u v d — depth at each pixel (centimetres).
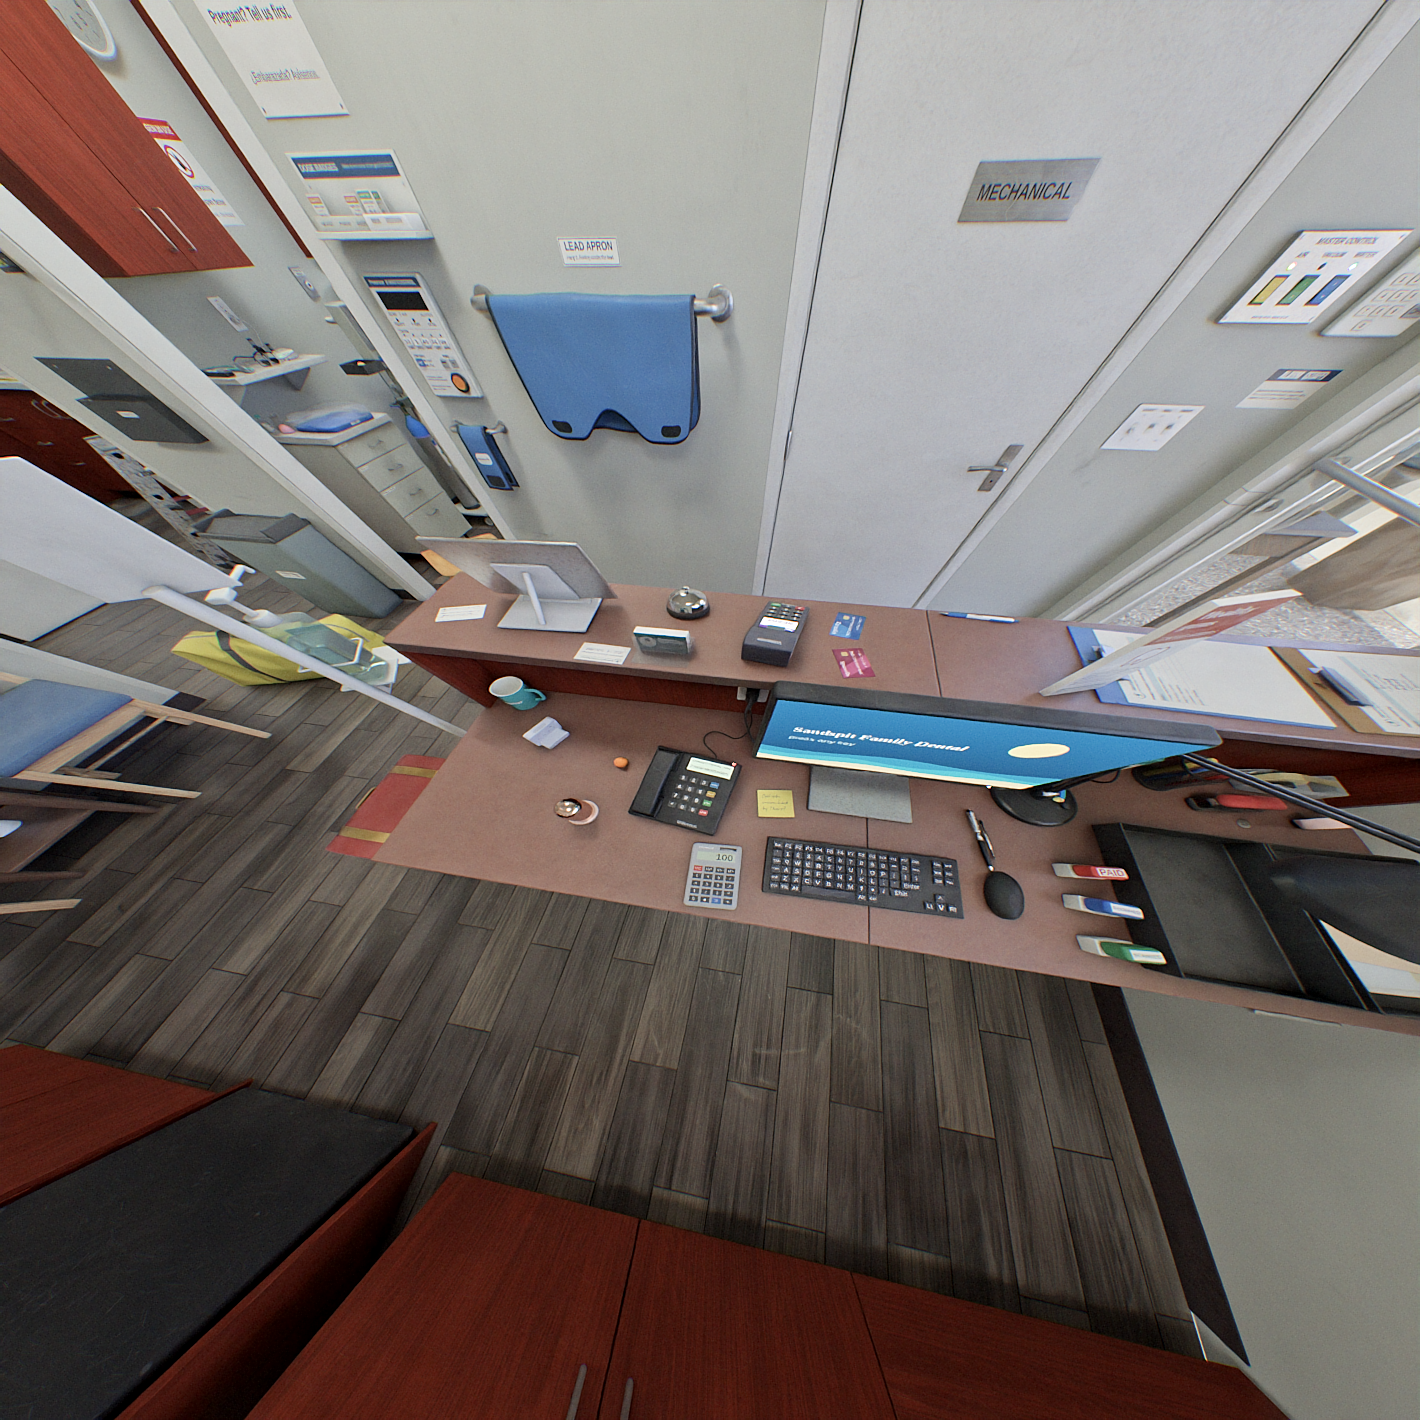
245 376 156.0
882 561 152.3
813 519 138.5
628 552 166.2
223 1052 105.1
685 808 70.5
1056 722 39.1
